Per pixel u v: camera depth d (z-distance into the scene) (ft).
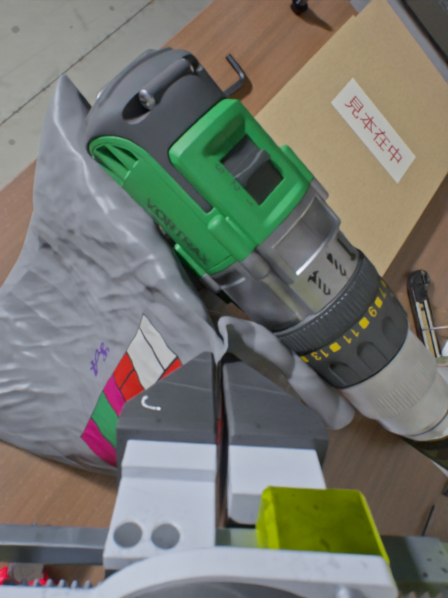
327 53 1.498
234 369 0.487
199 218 0.502
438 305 1.656
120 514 0.301
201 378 0.452
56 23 3.648
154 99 0.456
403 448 1.495
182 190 0.490
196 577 0.236
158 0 4.087
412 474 1.497
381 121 1.568
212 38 1.372
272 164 0.508
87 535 0.333
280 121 1.375
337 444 1.381
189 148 0.461
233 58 1.372
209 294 1.006
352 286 0.536
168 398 0.397
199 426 0.352
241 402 0.401
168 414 0.365
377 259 1.477
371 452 1.435
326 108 1.464
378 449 1.448
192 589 0.234
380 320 0.553
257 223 0.488
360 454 1.415
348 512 0.284
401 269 1.597
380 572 0.248
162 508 0.308
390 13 1.744
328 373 0.585
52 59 3.596
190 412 0.372
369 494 1.410
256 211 0.488
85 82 3.690
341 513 0.282
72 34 3.694
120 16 3.902
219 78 1.365
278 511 0.280
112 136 0.477
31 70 3.513
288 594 0.241
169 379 0.442
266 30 1.468
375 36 1.690
